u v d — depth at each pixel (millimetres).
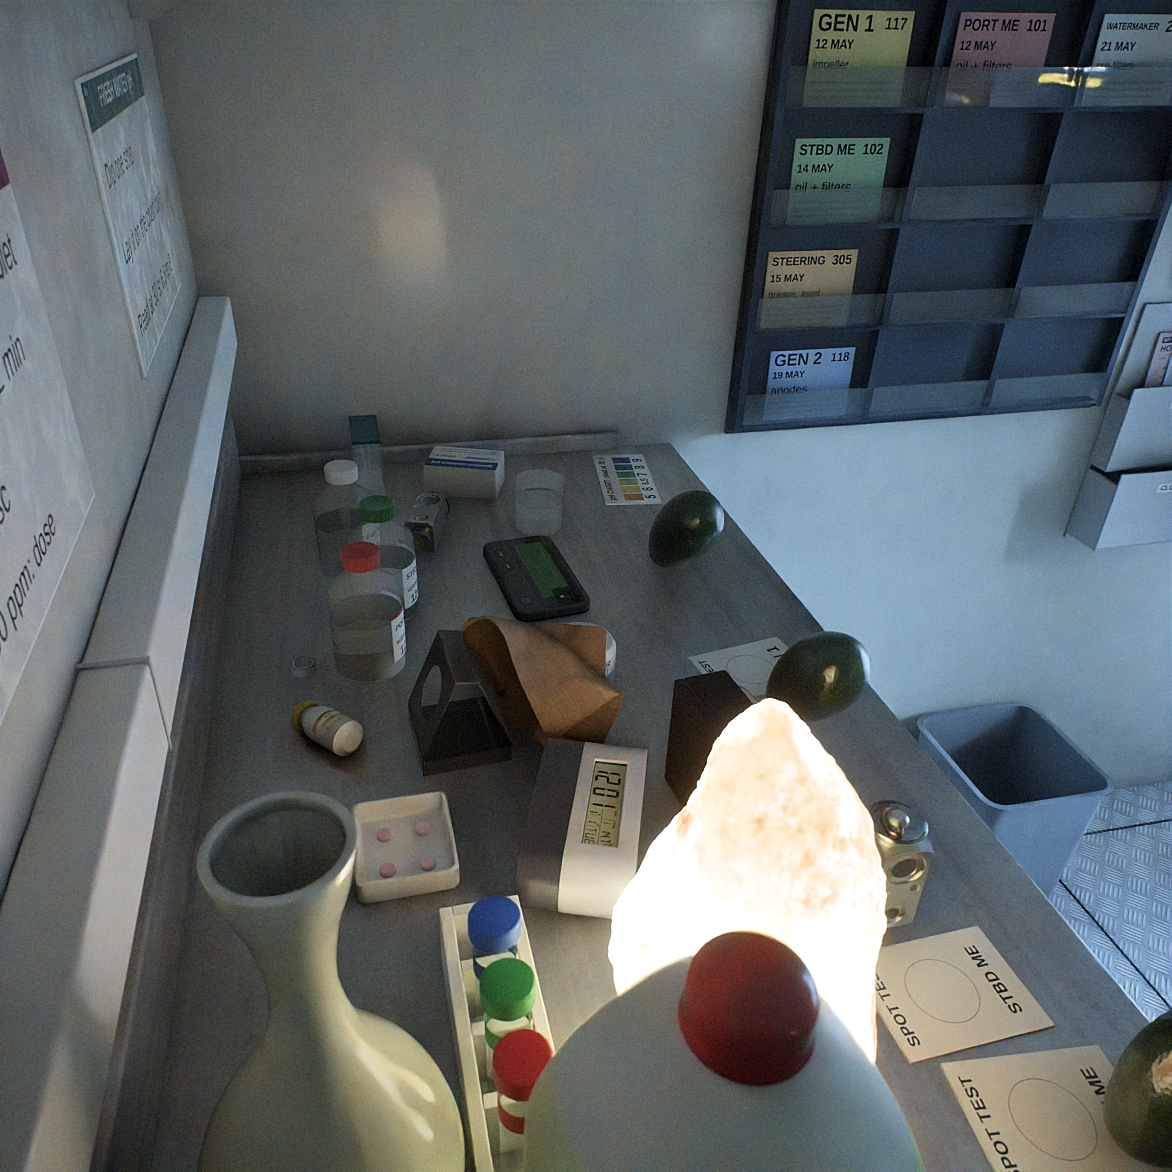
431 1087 440
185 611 641
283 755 782
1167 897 1847
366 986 604
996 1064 572
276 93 1054
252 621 946
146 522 654
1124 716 1973
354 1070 399
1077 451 1584
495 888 672
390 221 1147
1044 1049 584
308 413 1242
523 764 781
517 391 1295
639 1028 303
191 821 691
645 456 1322
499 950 507
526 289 1227
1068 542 1685
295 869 376
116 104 766
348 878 347
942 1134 538
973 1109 548
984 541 1637
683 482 1253
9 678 407
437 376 1258
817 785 424
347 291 1176
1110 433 1550
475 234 1178
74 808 427
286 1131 390
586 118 1141
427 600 989
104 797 433
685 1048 288
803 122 1197
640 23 1104
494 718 807
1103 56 1243
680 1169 278
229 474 1111
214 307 1095
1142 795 2084
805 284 1303
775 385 1371
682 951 463
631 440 1375
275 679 868
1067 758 1763
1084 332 1458
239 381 1201
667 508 997
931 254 1331
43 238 538
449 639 776
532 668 767
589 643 803
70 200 605
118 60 804
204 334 1009
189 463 737
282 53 1037
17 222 484
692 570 1058
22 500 445
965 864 706
